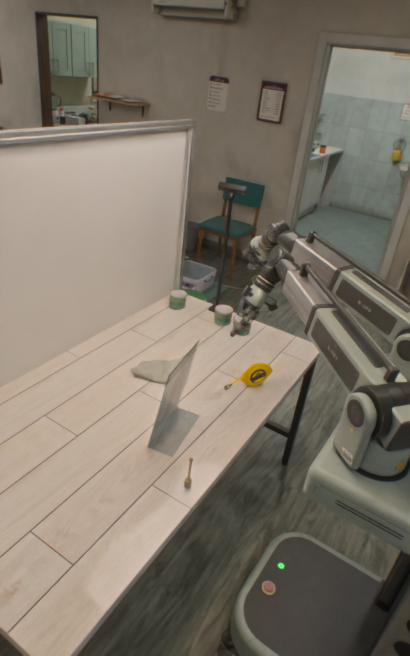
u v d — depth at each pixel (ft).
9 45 17.961
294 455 8.098
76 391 5.307
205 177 15.583
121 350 6.133
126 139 5.564
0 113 19.651
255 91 13.608
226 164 14.994
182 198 6.997
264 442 8.305
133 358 6.002
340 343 3.302
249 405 5.419
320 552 5.543
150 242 6.732
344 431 3.064
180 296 7.421
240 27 13.147
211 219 14.667
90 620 3.191
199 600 5.734
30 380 5.388
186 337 6.593
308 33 12.285
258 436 8.424
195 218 16.417
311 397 9.607
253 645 4.586
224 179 15.236
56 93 21.037
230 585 5.942
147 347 6.262
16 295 4.960
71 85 21.585
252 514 6.932
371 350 3.156
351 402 2.963
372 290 4.069
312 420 8.971
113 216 5.850
